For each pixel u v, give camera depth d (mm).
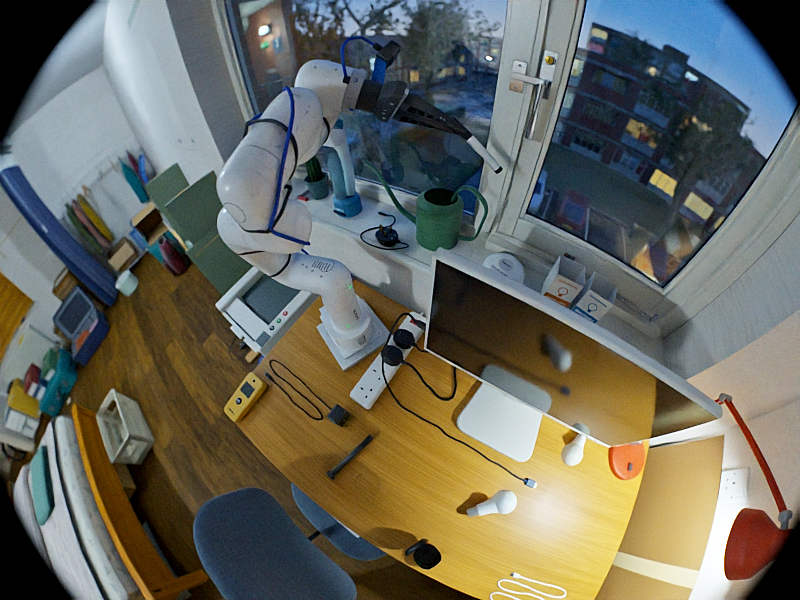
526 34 239
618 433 370
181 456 1071
